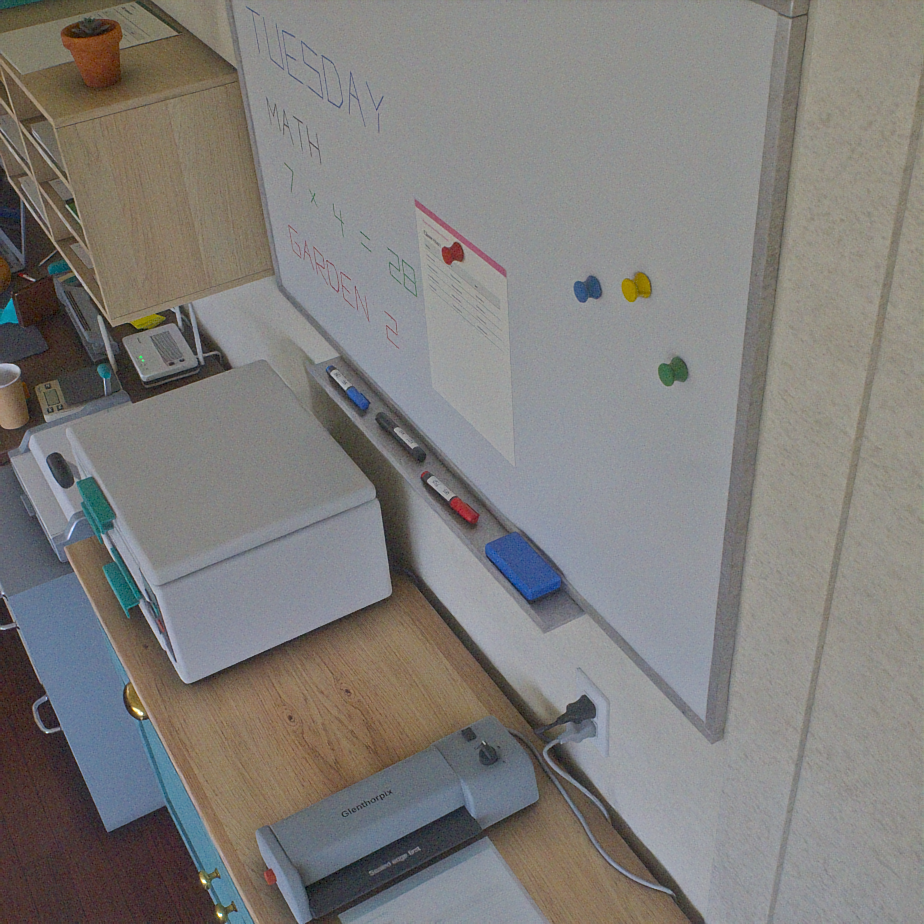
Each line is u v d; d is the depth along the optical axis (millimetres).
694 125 997
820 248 790
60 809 2777
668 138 1033
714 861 1279
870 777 980
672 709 1461
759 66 905
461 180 1396
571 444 1405
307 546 1903
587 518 1441
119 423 2065
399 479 2025
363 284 1796
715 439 1143
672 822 1585
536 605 1550
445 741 1742
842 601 925
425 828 1681
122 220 1989
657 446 1239
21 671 3103
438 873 1673
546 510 1534
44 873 2653
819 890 1122
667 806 1580
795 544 937
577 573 1524
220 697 1932
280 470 1947
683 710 1397
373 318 1813
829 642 960
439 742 1743
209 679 1962
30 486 2407
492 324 1467
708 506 1198
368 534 1956
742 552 1189
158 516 1878
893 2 666
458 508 1677
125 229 2000
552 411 1415
